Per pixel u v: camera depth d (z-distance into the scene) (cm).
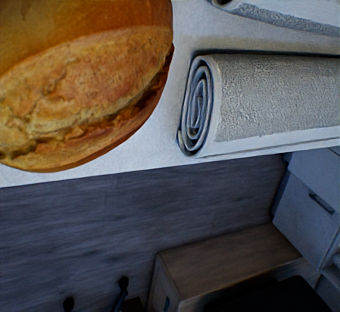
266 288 171.5
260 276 189.9
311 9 25.8
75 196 139.1
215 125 25.5
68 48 14.5
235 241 204.1
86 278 165.9
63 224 143.0
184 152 29.2
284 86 28.5
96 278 169.5
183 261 182.0
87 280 167.0
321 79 30.9
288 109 29.7
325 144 43.4
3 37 14.1
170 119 29.1
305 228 189.0
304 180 177.3
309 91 30.3
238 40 28.6
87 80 15.4
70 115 15.9
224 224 202.4
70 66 14.8
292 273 210.2
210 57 25.4
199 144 27.1
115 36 15.5
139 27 16.3
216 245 197.7
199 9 25.4
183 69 27.3
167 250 186.2
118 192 149.4
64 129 16.7
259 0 22.9
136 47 16.5
